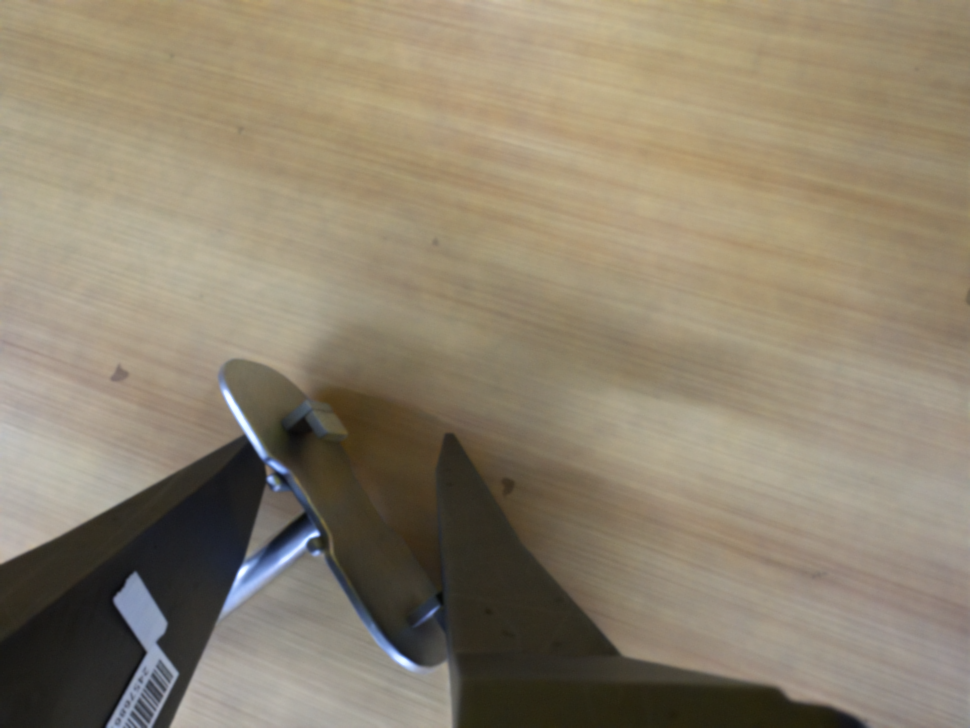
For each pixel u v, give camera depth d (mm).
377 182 152
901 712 116
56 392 147
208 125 160
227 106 161
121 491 140
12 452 145
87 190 159
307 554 133
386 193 151
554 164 149
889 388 129
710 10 154
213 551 109
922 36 147
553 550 128
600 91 152
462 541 89
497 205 148
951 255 135
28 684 75
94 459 142
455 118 154
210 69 164
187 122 161
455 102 155
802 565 123
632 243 142
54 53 170
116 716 89
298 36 164
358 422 139
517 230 146
